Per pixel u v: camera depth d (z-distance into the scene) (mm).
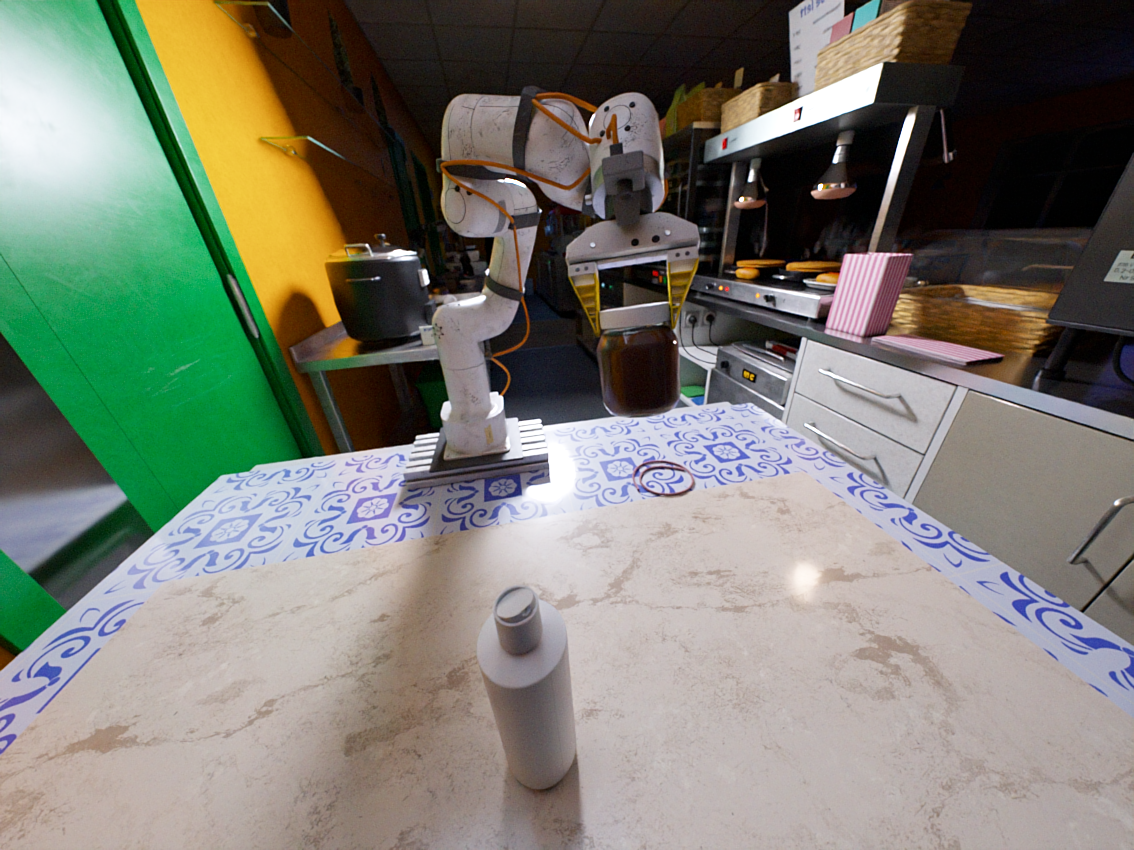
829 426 1045
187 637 443
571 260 380
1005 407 661
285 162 1330
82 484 580
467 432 680
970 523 739
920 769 304
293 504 672
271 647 427
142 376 705
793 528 558
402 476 737
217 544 587
